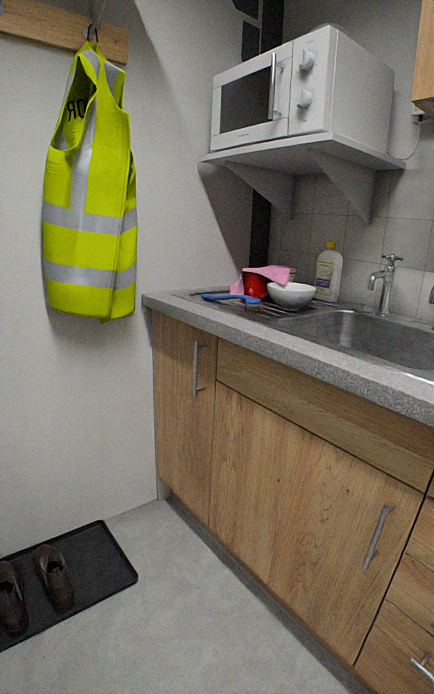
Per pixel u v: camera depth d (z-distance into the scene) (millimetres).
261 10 1146
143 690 811
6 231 899
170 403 1254
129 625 978
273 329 850
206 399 1069
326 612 802
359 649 731
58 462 1192
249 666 880
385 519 598
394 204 1037
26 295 982
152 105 1031
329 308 1133
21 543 1181
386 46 949
